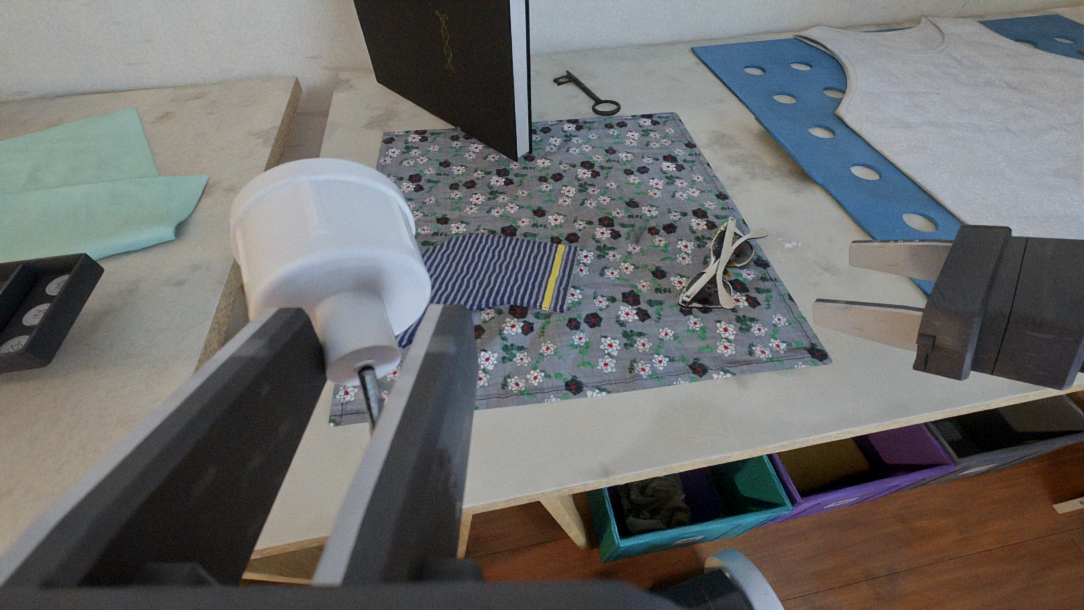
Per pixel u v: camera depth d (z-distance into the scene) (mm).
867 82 615
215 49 632
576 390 332
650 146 536
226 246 434
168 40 613
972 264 263
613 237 436
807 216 455
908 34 725
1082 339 215
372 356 101
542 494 292
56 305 313
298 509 282
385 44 570
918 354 255
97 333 369
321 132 754
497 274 398
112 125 574
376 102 611
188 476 61
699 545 929
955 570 898
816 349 353
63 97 627
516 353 352
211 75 656
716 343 357
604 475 294
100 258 420
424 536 54
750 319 372
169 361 352
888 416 318
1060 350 223
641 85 637
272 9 607
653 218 453
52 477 296
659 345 357
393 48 562
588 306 382
